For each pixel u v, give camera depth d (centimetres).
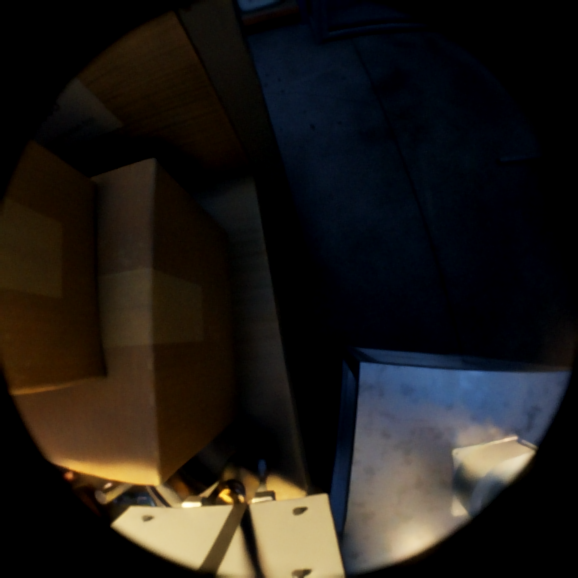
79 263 15.3
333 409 105.8
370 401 43.0
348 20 132.2
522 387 39.1
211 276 25.5
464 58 126.8
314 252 119.4
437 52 130.1
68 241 14.8
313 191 125.0
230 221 32.7
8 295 10.2
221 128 26.2
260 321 29.8
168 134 25.4
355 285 113.7
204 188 34.3
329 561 9.6
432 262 110.1
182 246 20.7
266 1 133.9
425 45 132.3
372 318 110.0
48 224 13.4
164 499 23.0
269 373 28.5
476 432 39.2
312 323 113.6
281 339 29.2
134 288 16.2
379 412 42.4
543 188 107.0
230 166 32.4
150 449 14.1
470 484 32.9
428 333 105.2
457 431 39.8
